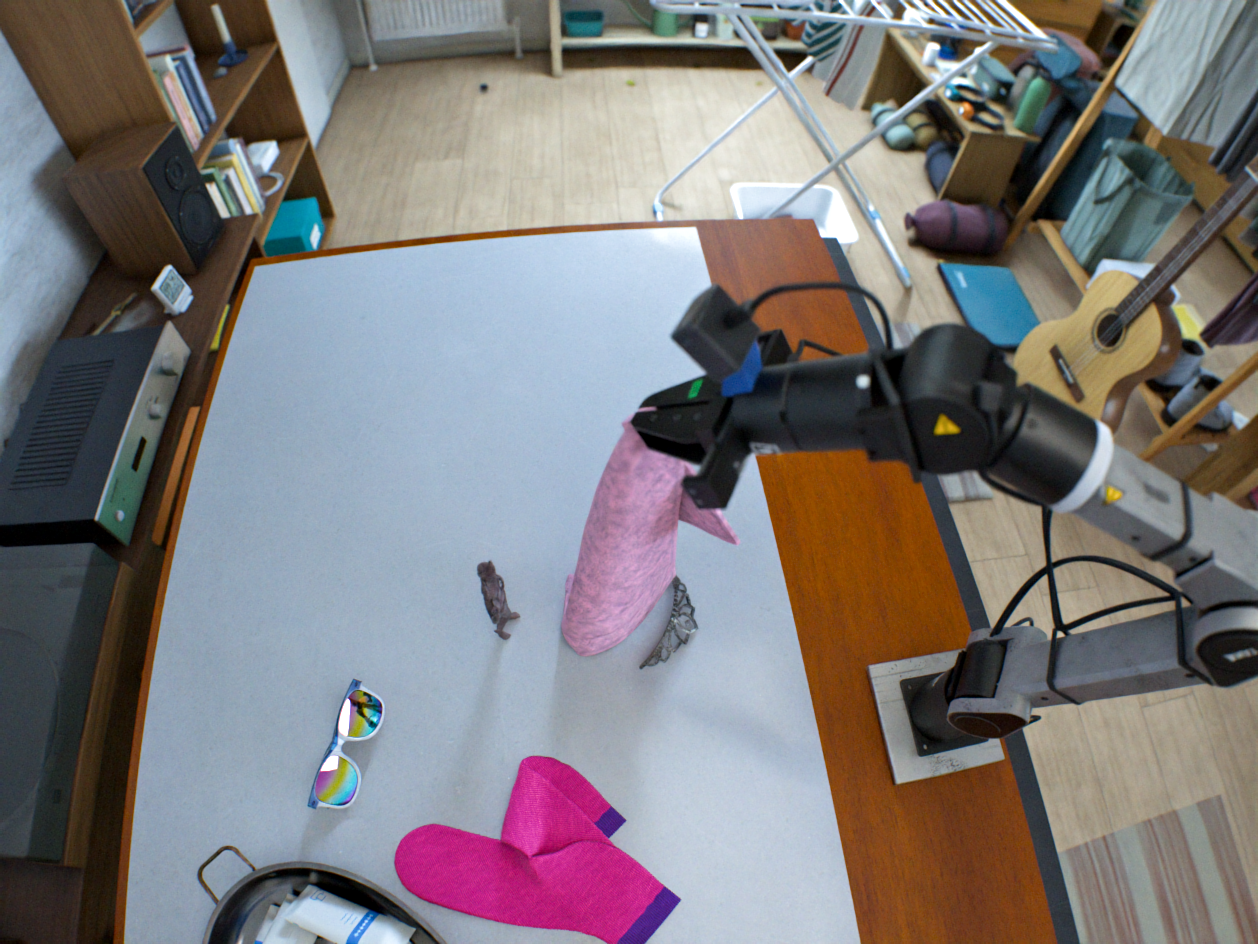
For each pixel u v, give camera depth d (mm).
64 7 871
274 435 875
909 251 2273
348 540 801
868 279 2174
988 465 366
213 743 659
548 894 609
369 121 2582
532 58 2914
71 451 880
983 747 698
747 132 2621
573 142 2513
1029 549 1673
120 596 816
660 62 2935
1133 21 2549
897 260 2208
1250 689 1477
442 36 2835
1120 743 1405
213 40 1520
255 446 864
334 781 633
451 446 880
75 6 876
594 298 1035
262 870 563
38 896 634
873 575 816
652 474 557
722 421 438
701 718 717
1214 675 371
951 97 2080
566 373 954
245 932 558
